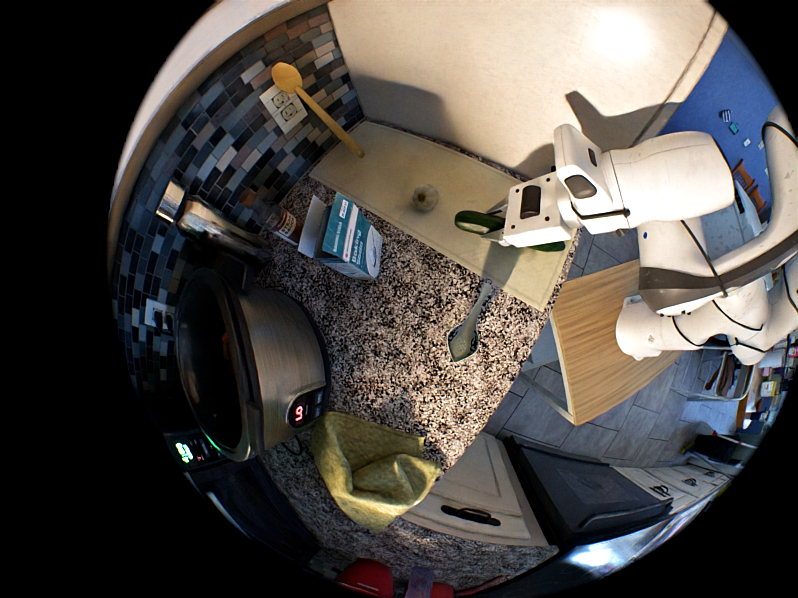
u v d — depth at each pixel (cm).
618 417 91.6
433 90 31.4
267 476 13.7
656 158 11.6
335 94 34.9
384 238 35.4
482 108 30.7
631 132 19.4
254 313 16.3
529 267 34.0
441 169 40.4
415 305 31.8
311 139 37.4
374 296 32.1
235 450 6.5
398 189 38.7
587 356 40.6
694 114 100.1
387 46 24.5
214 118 13.0
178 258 14.9
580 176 14.6
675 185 10.8
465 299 32.2
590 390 37.7
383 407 26.1
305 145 36.8
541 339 90.0
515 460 66.1
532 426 94.7
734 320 10.9
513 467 60.9
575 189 16.2
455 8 15.1
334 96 35.1
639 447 78.1
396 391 27.2
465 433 25.1
